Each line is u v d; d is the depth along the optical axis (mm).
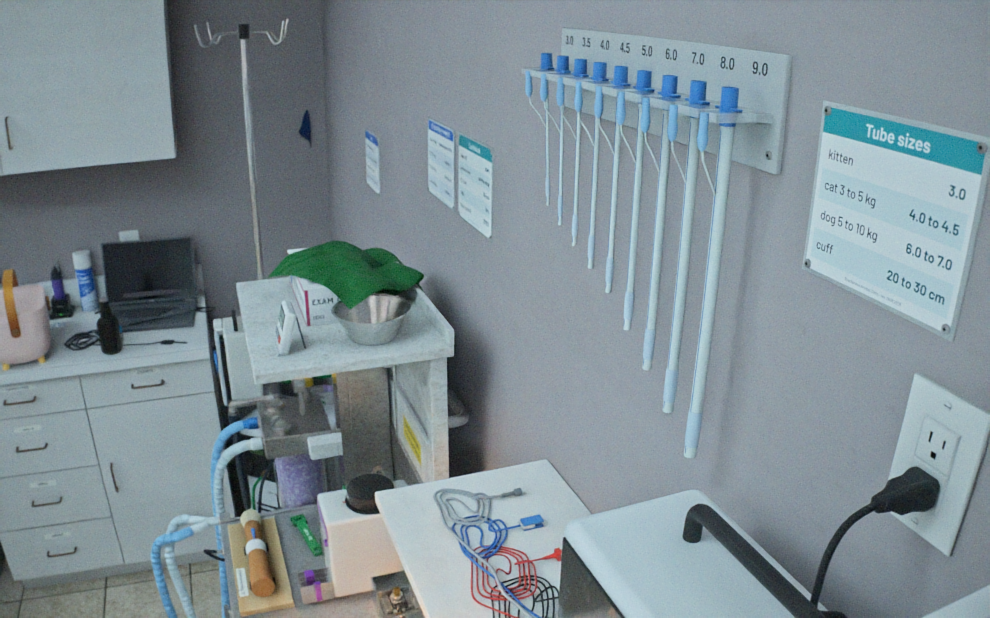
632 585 590
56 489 2388
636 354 915
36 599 2490
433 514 1066
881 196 541
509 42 1155
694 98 673
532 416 1248
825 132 585
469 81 1339
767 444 703
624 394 953
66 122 2236
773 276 671
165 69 2299
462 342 1552
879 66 528
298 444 1796
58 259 2642
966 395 491
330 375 3060
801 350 647
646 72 746
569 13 964
